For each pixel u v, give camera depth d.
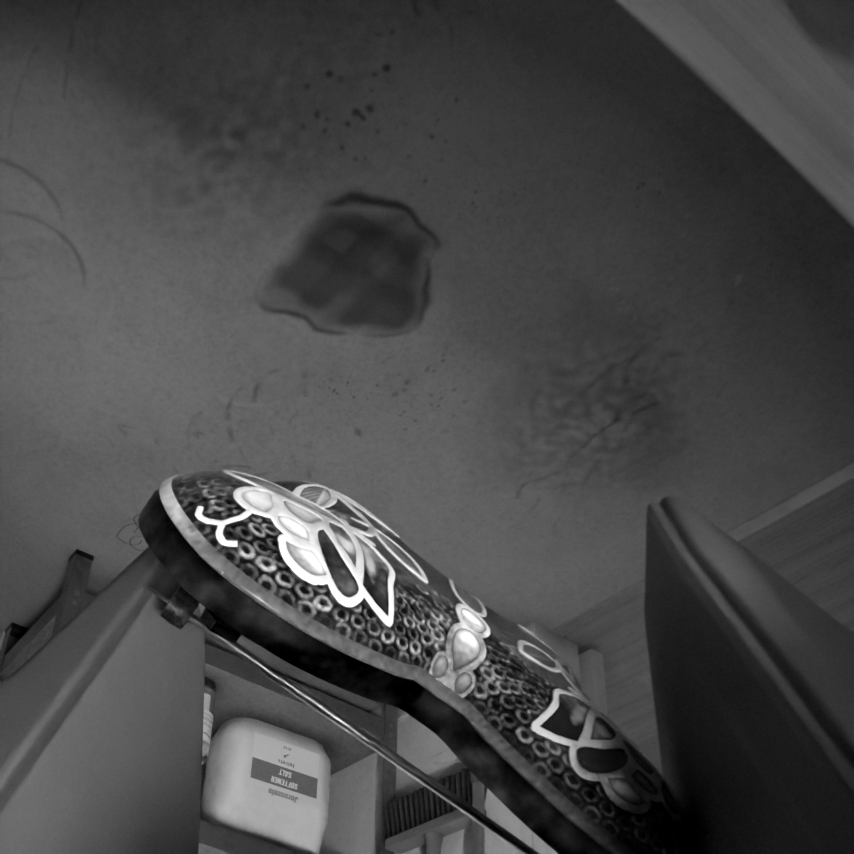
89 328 1.532
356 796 2.390
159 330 1.522
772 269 1.302
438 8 1.074
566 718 0.075
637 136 1.172
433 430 1.640
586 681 2.079
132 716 0.080
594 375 1.502
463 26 1.088
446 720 0.076
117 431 1.718
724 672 0.068
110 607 0.083
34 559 2.056
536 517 1.791
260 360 1.553
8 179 1.321
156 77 1.181
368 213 1.314
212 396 1.628
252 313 1.477
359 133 1.217
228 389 1.611
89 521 1.934
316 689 2.379
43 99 1.218
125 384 1.624
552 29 1.077
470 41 1.102
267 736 2.235
